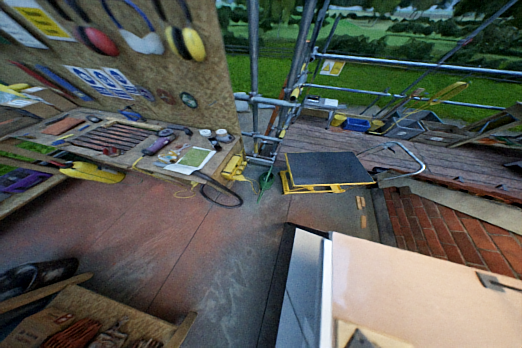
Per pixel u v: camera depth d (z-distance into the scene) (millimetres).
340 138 2167
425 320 372
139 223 1245
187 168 736
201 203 1390
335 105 1931
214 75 574
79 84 881
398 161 1873
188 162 807
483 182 1695
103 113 1126
